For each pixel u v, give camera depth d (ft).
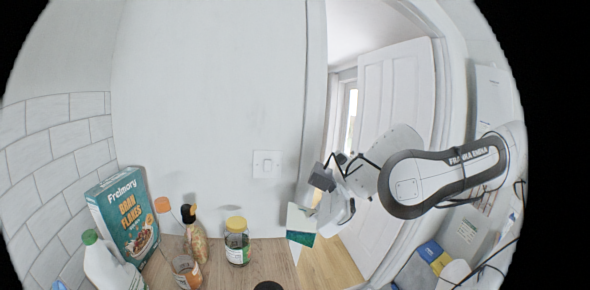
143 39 1.026
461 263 0.395
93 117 0.964
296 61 1.274
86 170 0.919
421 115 2.236
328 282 3.813
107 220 0.860
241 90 1.332
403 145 0.743
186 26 1.058
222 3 1.008
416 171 0.478
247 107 1.387
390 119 3.265
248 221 1.792
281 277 1.353
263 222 1.814
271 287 1.235
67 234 0.576
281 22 1.129
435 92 1.816
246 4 1.035
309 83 1.297
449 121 1.599
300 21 1.129
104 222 0.834
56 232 0.454
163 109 1.310
